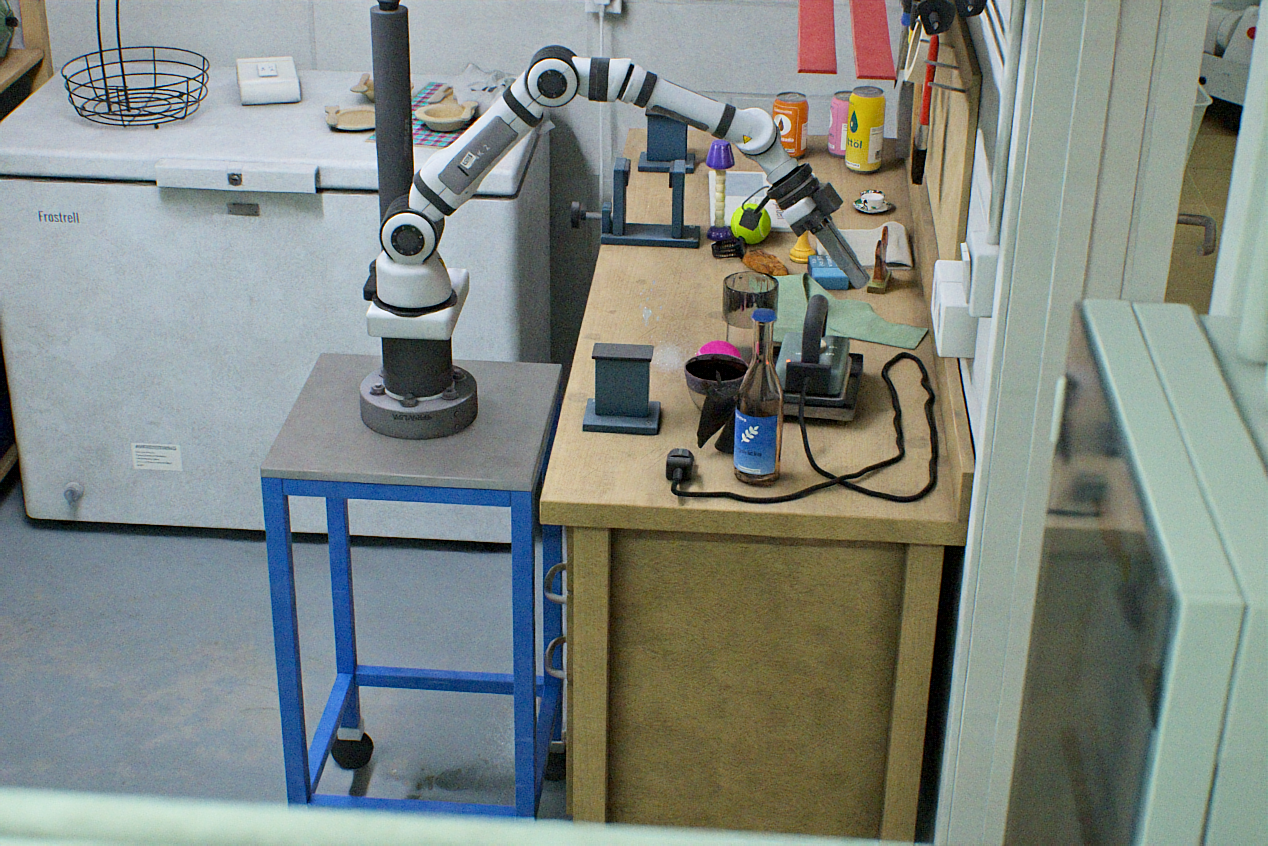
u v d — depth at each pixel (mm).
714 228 3215
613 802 2731
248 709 3508
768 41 4114
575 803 2682
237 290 3754
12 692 3544
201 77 4064
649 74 2579
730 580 2550
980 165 2524
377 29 2661
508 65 4181
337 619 3212
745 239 3178
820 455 2548
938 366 2730
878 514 2411
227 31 4194
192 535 4051
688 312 2952
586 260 4375
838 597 2549
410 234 2665
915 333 2890
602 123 4162
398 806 2949
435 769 3360
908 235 3231
